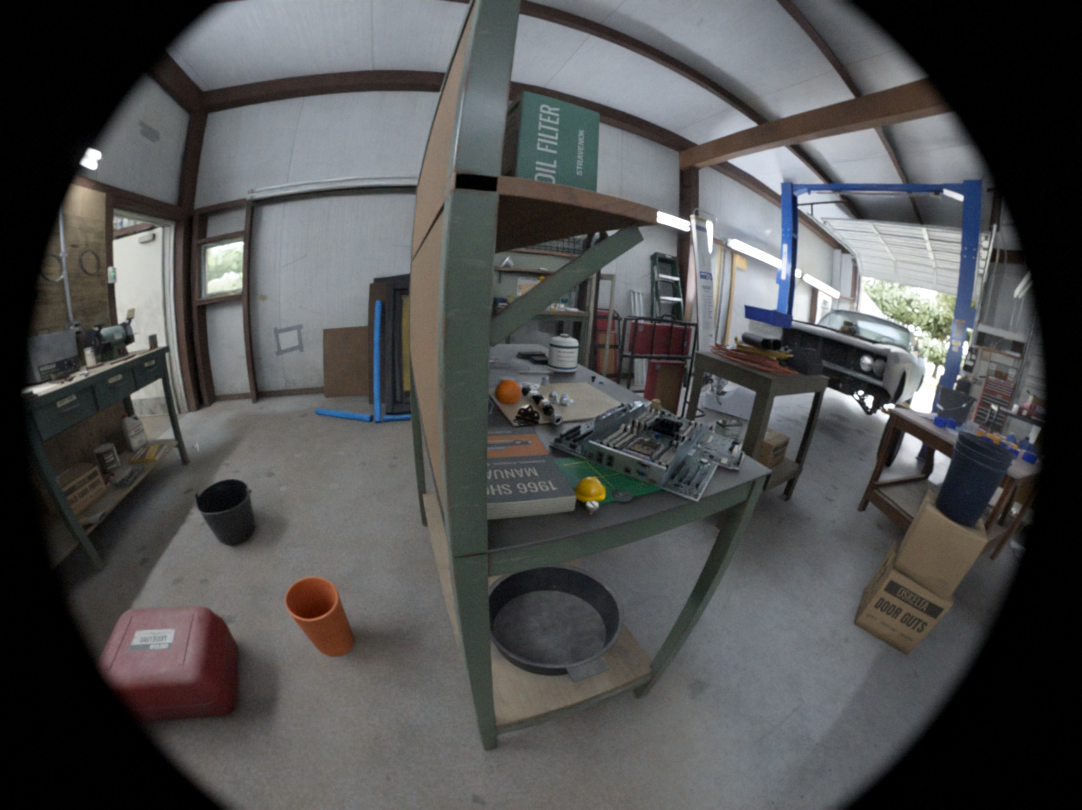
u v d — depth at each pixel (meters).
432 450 0.486
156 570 0.819
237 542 1.191
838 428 3.369
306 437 2.401
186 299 2.219
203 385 2.610
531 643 0.871
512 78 2.661
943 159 1.446
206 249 2.270
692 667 0.911
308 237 2.821
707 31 1.467
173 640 0.466
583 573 1.048
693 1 1.182
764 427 1.476
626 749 0.635
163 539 1.000
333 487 1.847
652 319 2.083
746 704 0.706
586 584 1.041
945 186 1.559
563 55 2.202
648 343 2.172
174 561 0.920
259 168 2.272
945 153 1.357
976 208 1.296
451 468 0.312
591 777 0.552
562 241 3.776
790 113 2.197
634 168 3.785
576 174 0.313
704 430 0.695
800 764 0.431
